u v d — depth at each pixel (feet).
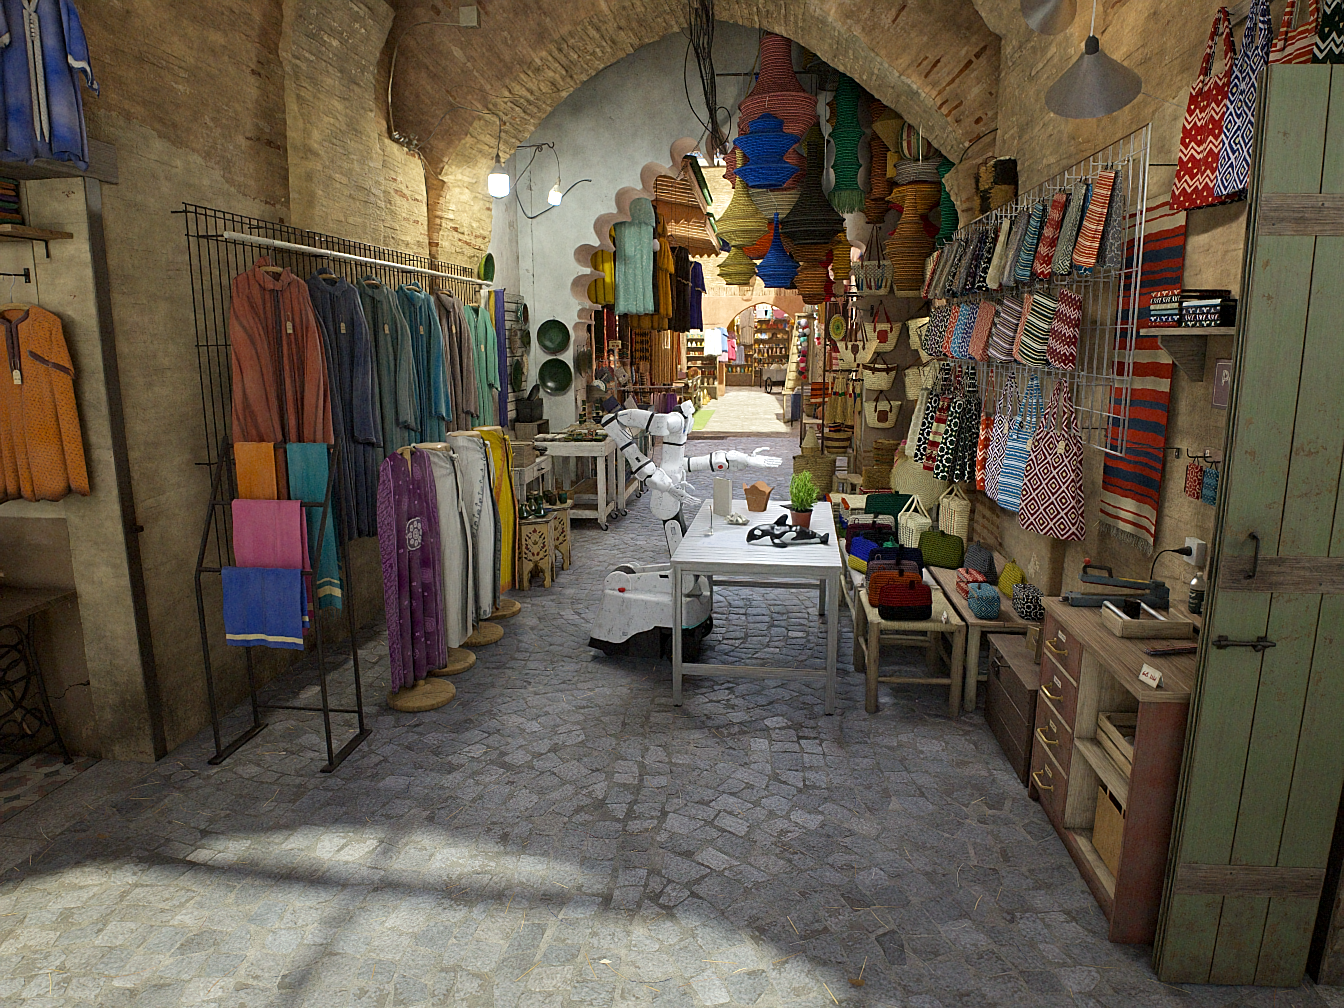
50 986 7.229
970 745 11.842
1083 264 10.238
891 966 7.621
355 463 15.141
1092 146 12.850
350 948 7.851
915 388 27.317
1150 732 7.398
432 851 9.412
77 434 10.231
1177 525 10.180
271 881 8.831
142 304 10.992
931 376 20.975
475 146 20.738
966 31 18.331
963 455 16.477
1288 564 6.440
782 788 10.756
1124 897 7.723
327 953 7.778
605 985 7.419
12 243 10.125
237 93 12.829
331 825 9.911
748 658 15.200
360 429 15.014
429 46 19.623
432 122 19.953
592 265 32.896
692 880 8.918
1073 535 11.358
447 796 10.571
